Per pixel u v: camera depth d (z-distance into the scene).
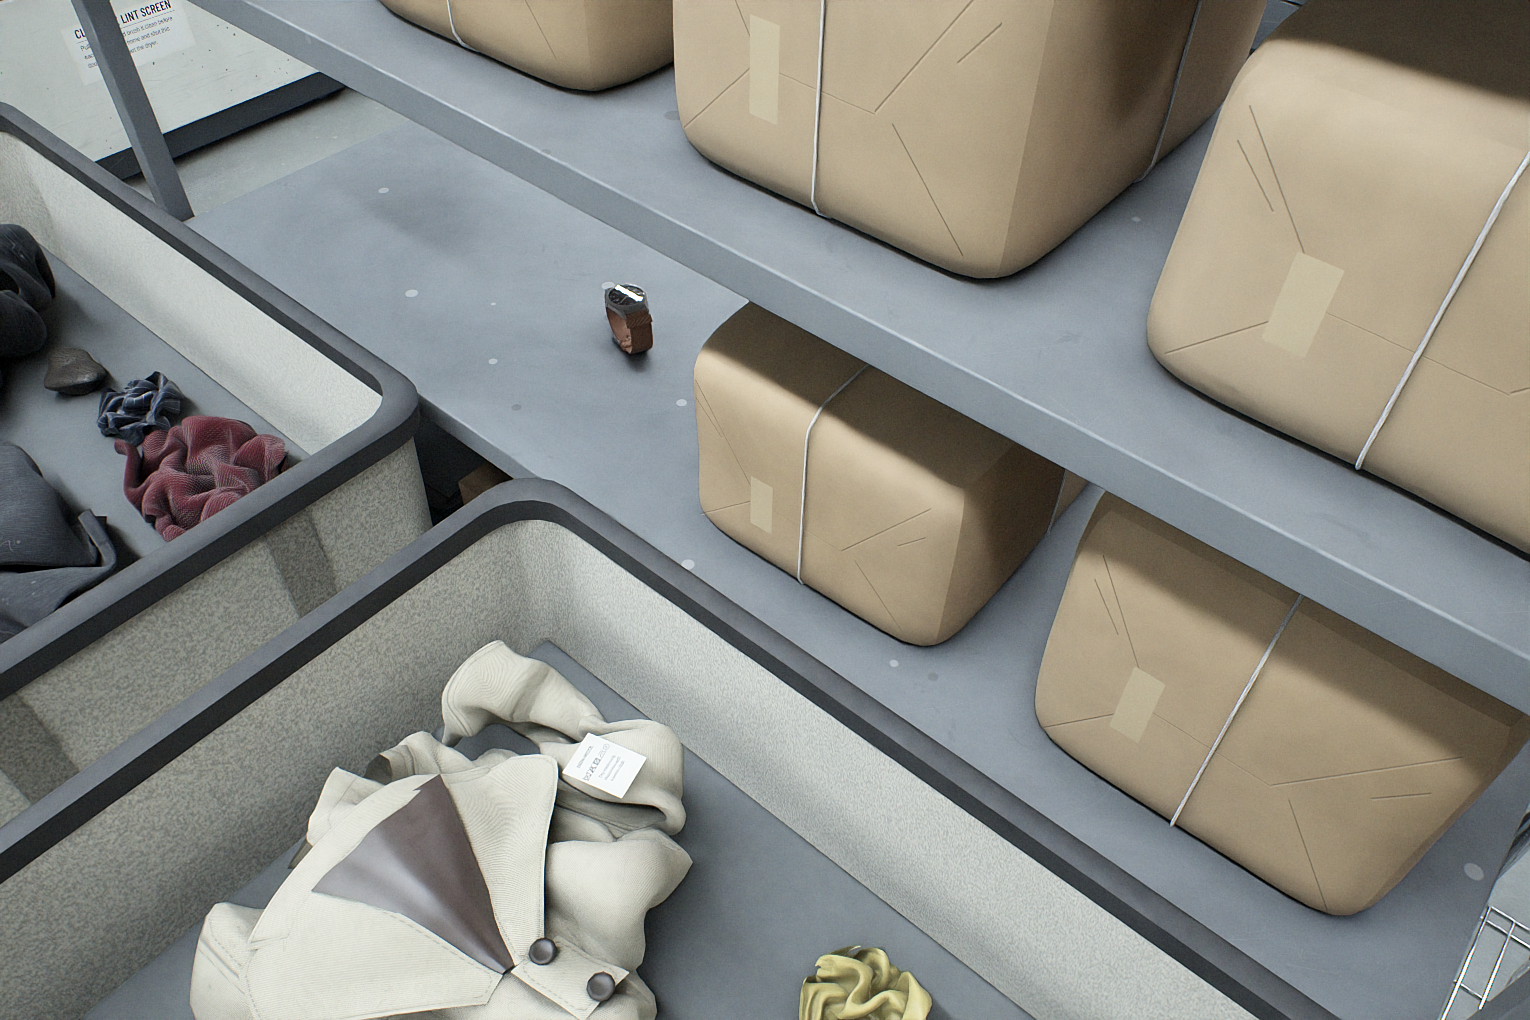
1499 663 0.518
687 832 0.951
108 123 2.508
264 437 1.189
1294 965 0.773
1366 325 0.526
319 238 1.334
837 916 0.905
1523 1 0.539
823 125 0.672
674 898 0.912
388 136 1.497
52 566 1.087
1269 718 0.703
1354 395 0.549
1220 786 0.767
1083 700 0.809
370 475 1.063
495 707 0.927
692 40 0.704
